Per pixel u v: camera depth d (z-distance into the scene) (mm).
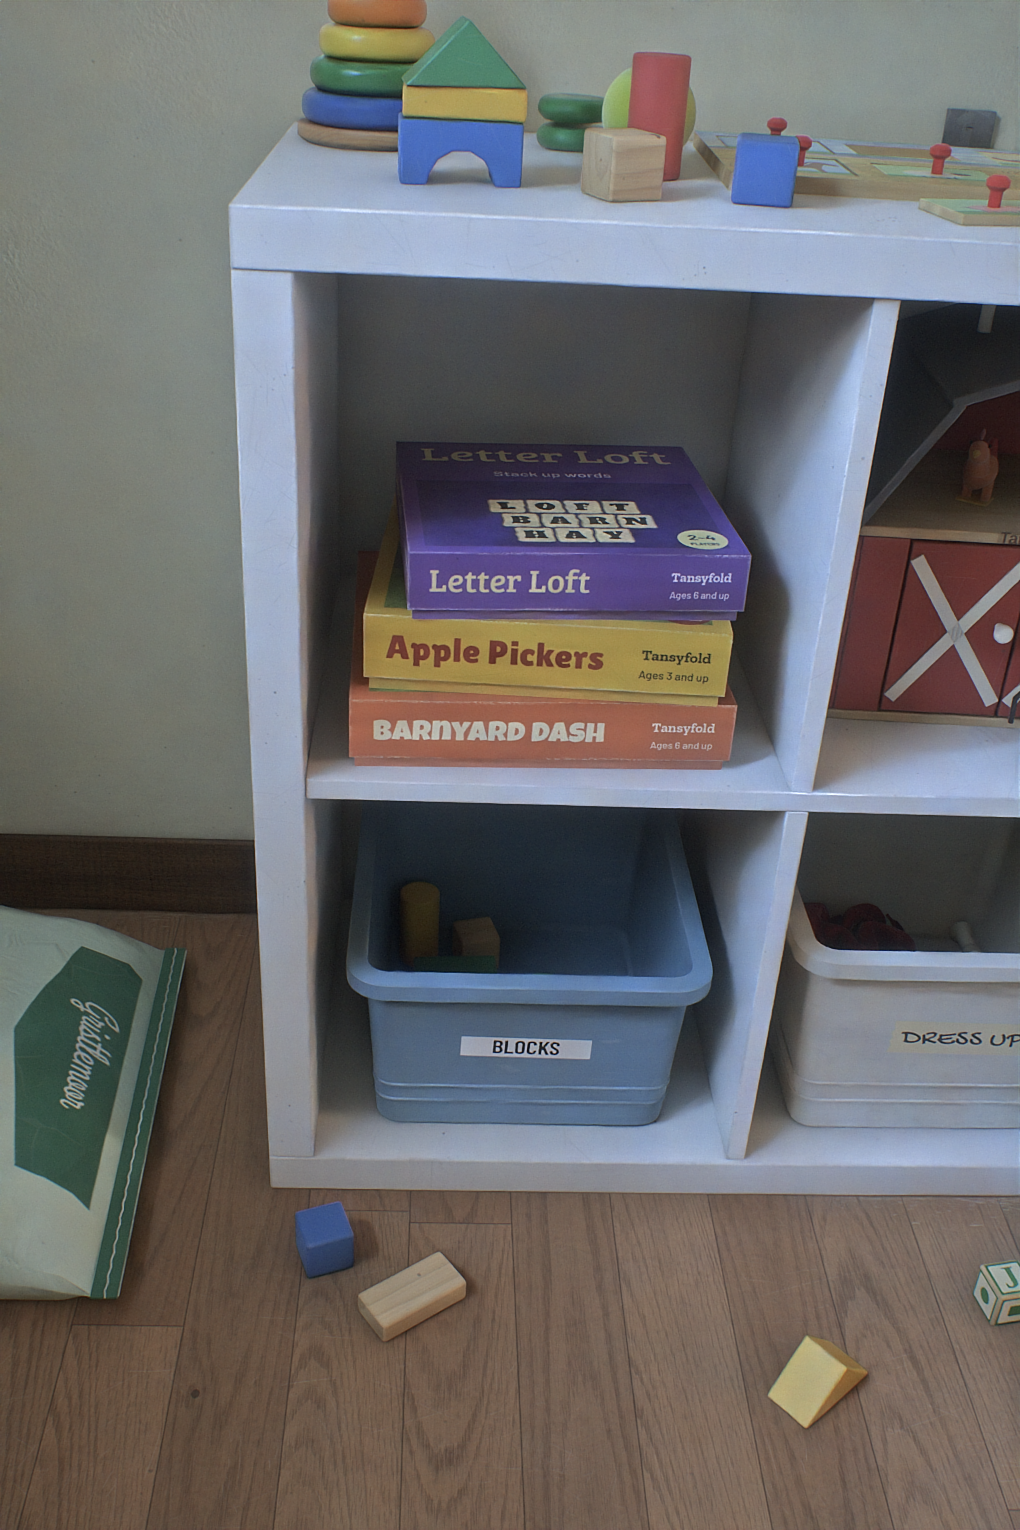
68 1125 1160
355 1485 979
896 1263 1168
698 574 981
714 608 995
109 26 1110
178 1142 1244
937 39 1132
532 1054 1182
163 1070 1320
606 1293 1129
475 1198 1207
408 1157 1194
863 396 885
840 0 1116
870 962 1123
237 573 1343
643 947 1373
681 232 829
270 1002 1105
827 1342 1085
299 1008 1108
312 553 1022
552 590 976
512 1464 999
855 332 894
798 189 948
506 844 1426
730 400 1248
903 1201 1226
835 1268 1161
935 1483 1000
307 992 1101
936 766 1071
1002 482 1149
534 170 978
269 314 846
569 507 1040
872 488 1041
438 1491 979
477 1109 1217
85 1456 987
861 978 1129
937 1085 1217
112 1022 1285
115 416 1266
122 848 1482
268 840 1030
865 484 913
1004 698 1113
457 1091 1205
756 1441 1023
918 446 1010
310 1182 1202
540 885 1449
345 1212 1187
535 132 1159
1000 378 996
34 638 1370
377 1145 1204
